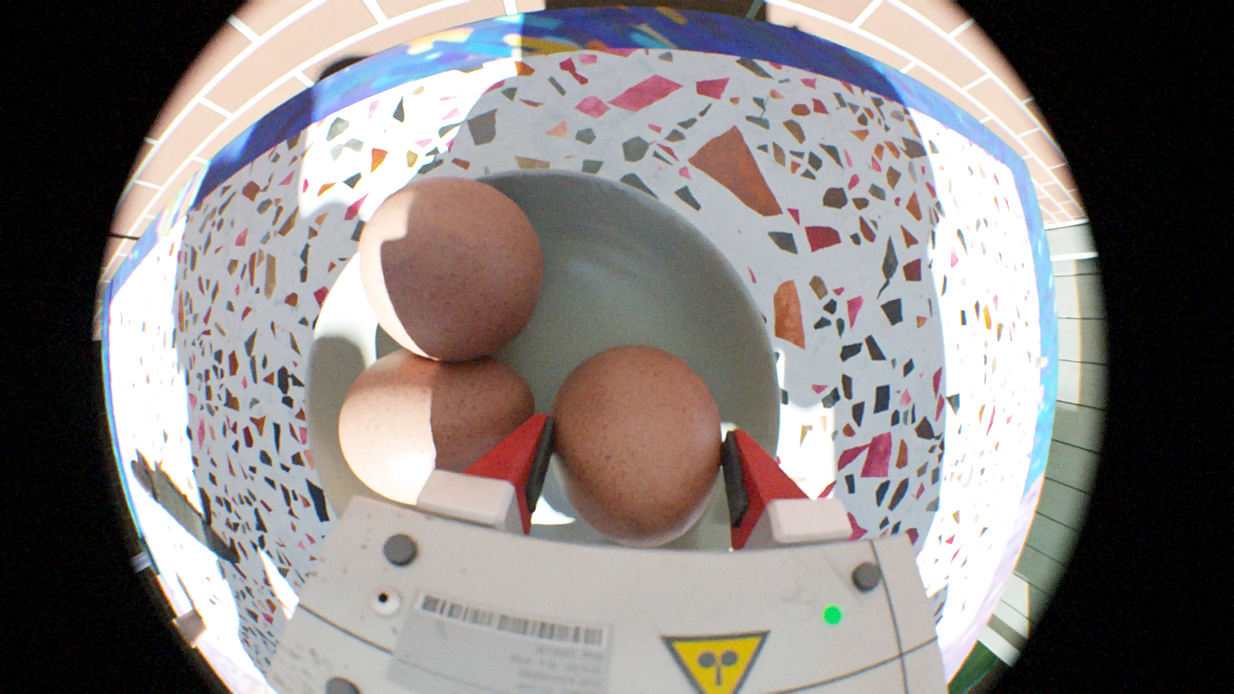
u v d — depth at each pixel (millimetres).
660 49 156
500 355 162
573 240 153
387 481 109
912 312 169
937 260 167
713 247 124
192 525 164
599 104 157
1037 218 168
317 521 170
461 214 84
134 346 152
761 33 155
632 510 92
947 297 169
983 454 180
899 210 164
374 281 83
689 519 96
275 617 177
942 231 166
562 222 147
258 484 168
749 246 164
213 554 172
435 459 111
